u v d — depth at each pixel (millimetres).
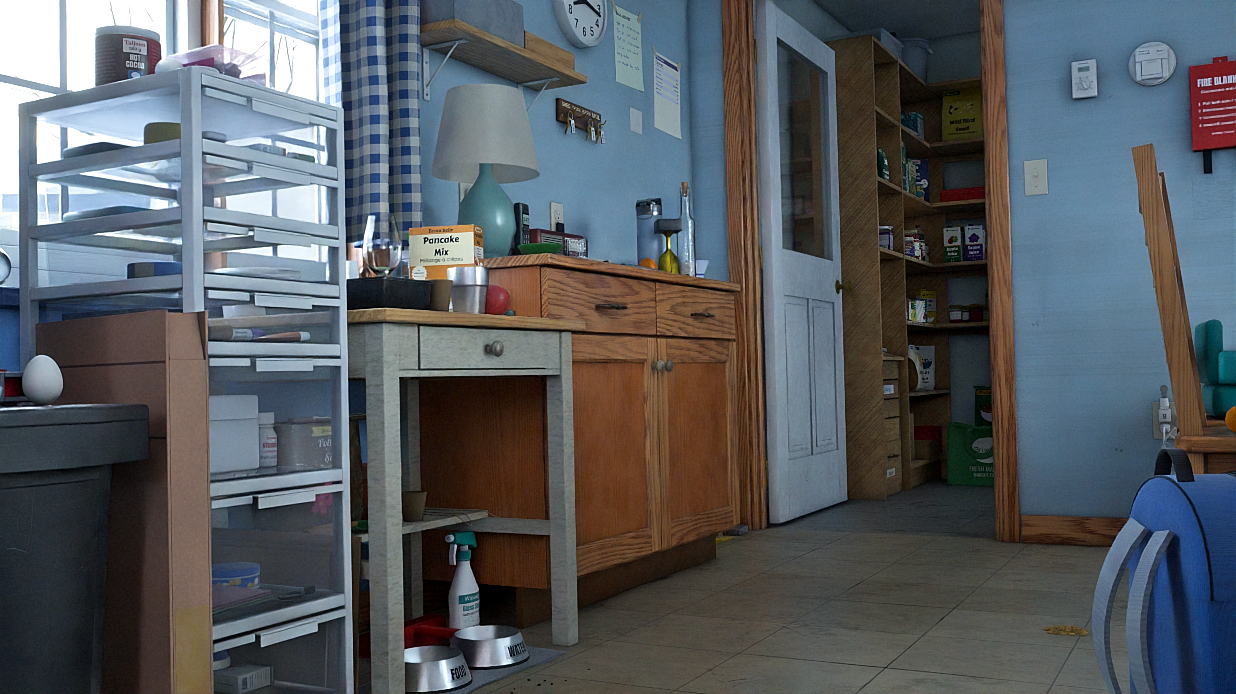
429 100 2937
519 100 2793
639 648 2424
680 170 4275
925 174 6238
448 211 3002
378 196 2541
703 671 2223
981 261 5946
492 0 2932
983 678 2122
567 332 2491
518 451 2647
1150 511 1607
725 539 3993
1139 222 3618
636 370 3008
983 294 6287
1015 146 3800
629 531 2945
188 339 1443
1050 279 3743
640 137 3993
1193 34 3549
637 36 3997
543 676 2213
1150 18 3608
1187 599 1491
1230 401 2488
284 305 1765
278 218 1781
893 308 5569
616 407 2905
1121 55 3648
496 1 2948
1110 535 3637
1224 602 1439
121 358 1481
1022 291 3785
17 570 1216
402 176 2674
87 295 1747
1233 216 3491
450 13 2791
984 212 6260
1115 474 3643
